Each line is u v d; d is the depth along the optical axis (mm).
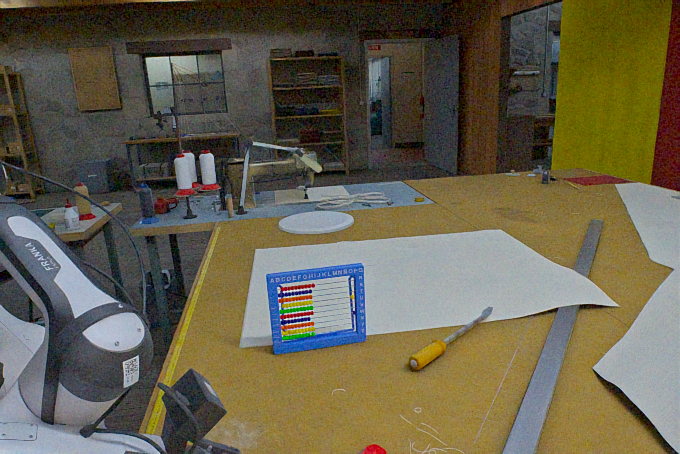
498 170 6628
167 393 474
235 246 1828
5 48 7060
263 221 2166
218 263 1652
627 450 730
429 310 1229
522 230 1854
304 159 2281
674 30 3426
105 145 7673
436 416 834
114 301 490
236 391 932
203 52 7728
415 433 795
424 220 2057
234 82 7724
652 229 1784
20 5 6104
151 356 494
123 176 7850
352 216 2177
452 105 7396
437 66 7814
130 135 7693
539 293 1283
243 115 7891
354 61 7934
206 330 1182
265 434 809
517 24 8192
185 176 2145
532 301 1243
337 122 8168
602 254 1559
